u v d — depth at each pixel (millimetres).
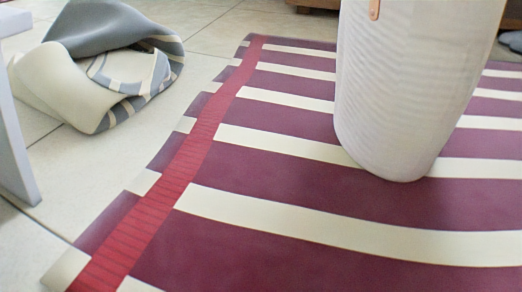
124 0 1446
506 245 209
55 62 447
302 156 411
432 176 341
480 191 295
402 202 303
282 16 1286
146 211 295
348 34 417
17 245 219
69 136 420
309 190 341
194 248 251
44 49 456
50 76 423
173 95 589
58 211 276
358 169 375
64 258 216
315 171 377
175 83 642
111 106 430
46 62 439
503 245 210
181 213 298
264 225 285
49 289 184
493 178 312
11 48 734
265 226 284
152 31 605
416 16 288
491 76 653
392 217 282
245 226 284
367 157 367
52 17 1071
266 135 463
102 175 349
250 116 519
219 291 204
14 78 517
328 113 532
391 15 317
